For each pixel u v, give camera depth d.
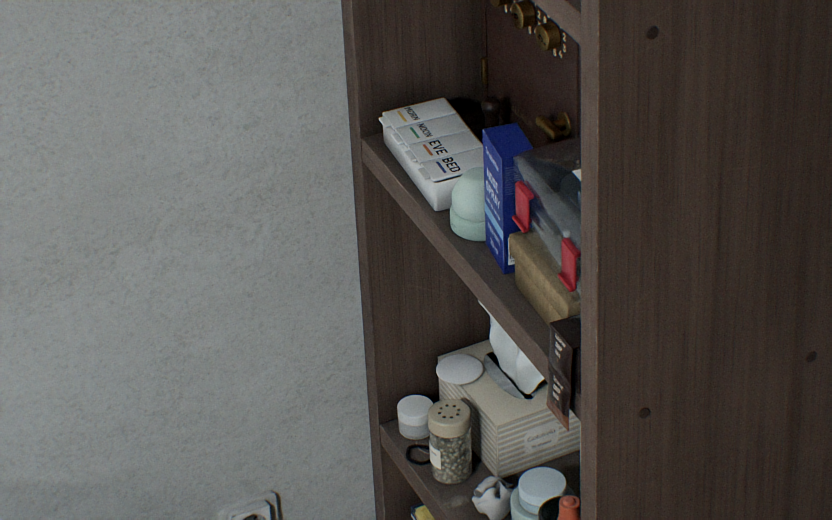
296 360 2.641
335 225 2.564
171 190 2.444
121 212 2.431
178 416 2.608
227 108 2.421
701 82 1.905
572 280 2.063
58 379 2.508
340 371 2.679
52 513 2.602
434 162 2.339
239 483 2.701
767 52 1.920
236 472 2.690
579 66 2.237
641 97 1.885
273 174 2.491
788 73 1.942
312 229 2.553
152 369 2.557
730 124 1.944
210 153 2.441
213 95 2.405
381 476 2.733
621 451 2.095
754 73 1.926
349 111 2.467
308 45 2.424
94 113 2.353
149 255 2.475
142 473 2.629
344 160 2.523
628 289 1.992
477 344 2.671
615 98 1.874
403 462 2.639
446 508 2.558
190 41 2.358
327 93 2.466
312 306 2.610
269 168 2.484
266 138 2.462
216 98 2.408
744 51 1.908
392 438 2.662
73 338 2.488
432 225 2.324
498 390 2.599
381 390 2.660
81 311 2.474
